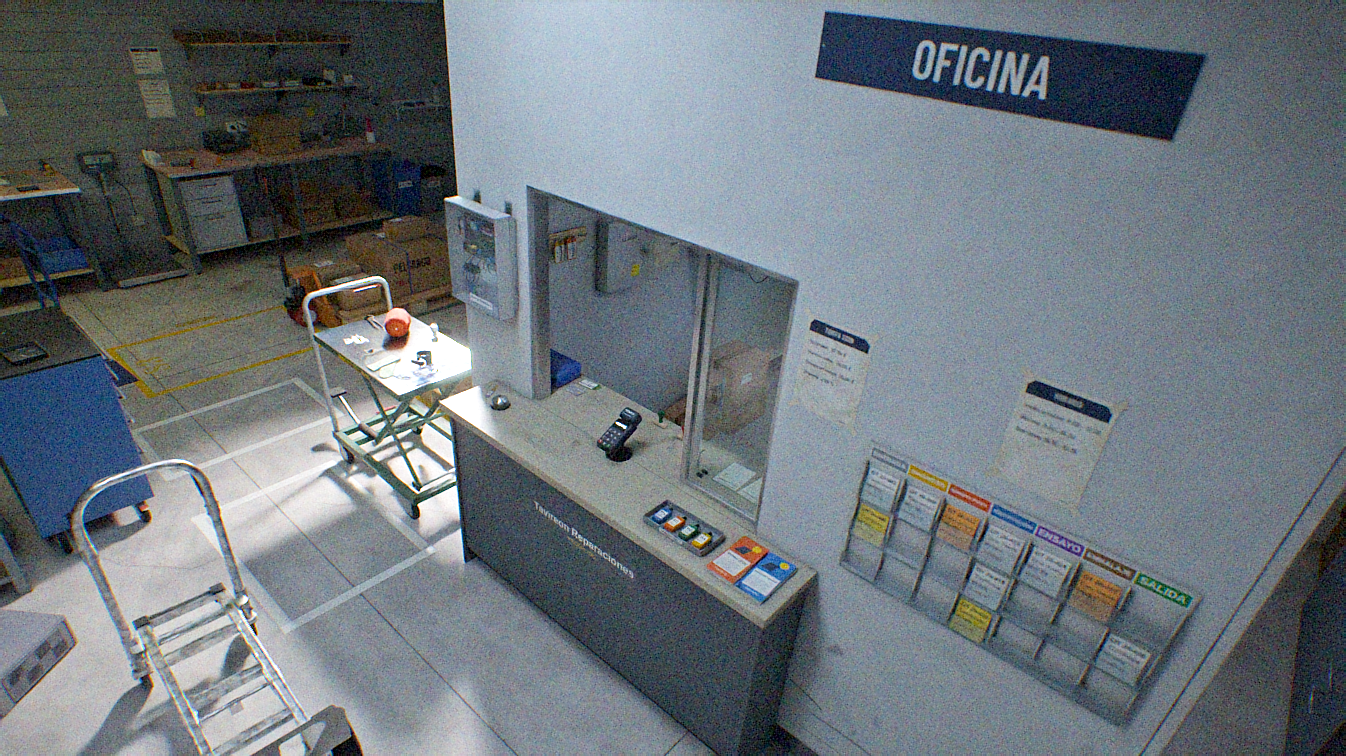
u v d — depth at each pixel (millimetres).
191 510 3711
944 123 1627
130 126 6082
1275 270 1324
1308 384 1348
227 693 2567
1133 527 1650
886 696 2353
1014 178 1569
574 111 2386
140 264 6163
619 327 3959
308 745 2383
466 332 5691
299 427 4415
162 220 6449
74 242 5813
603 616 2868
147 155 5966
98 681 2832
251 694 2605
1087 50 1397
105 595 2521
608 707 2910
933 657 2169
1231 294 1380
